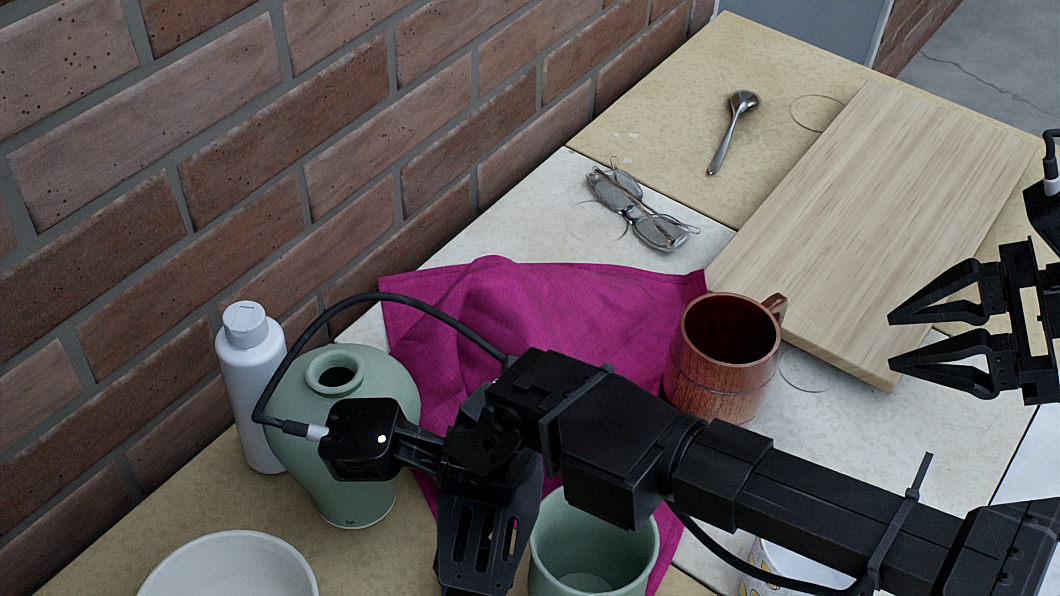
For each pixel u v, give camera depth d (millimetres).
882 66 2464
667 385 865
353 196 928
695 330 881
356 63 837
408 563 795
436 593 779
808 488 502
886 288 973
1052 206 689
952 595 441
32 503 767
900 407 919
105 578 776
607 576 782
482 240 1042
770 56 1288
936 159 1109
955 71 2697
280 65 771
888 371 903
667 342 956
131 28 645
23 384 707
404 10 862
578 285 900
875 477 867
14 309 669
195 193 756
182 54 688
